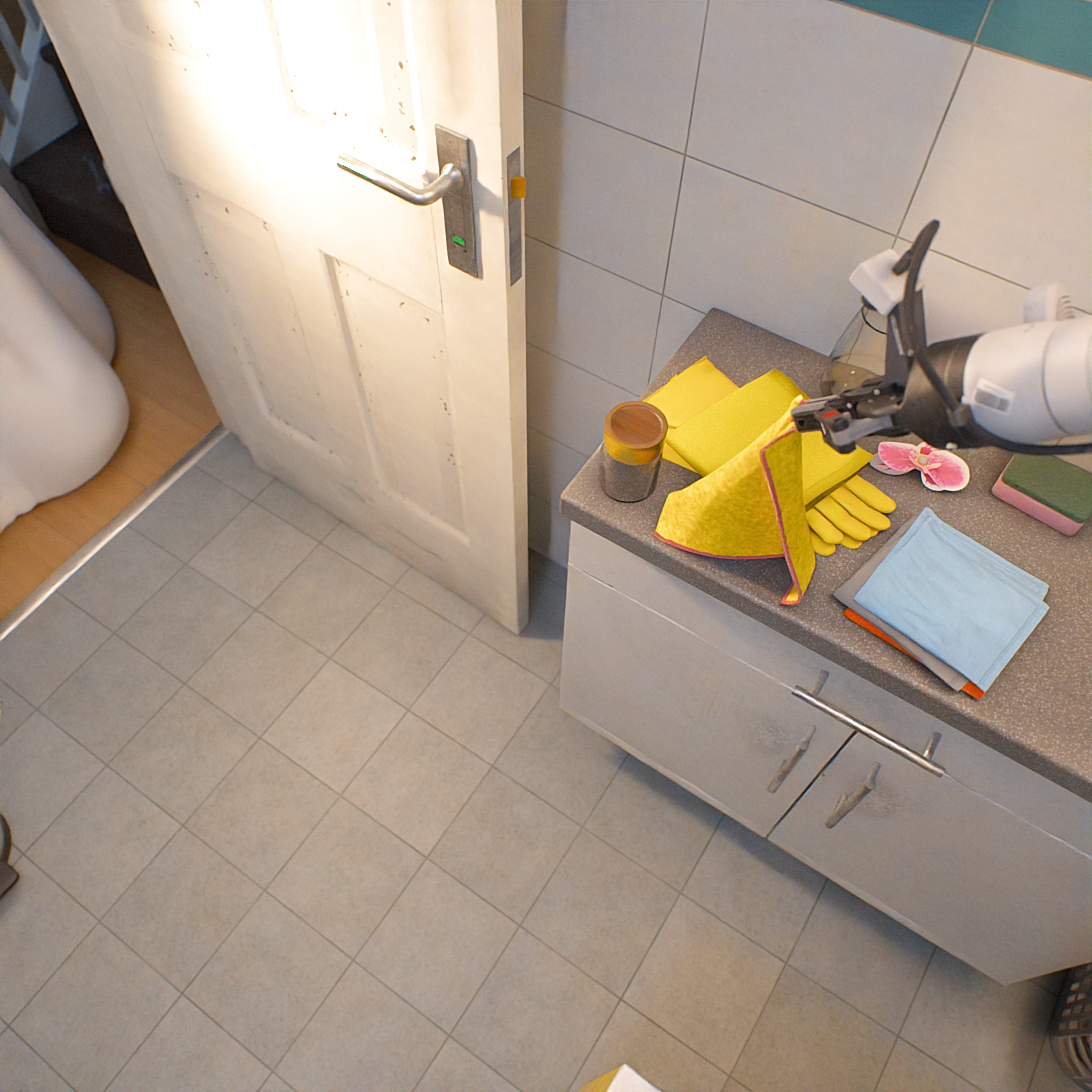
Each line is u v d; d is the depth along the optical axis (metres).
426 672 1.762
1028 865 1.030
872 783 1.028
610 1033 1.428
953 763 0.968
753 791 1.333
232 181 1.235
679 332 1.200
